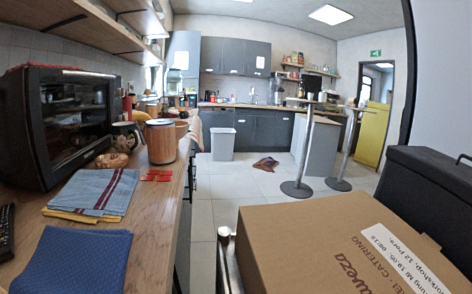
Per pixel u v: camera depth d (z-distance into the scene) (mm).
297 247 175
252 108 3013
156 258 176
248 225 216
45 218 180
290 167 2722
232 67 2980
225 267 236
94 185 293
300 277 134
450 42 171
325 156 2289
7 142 174
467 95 159
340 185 2061
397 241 143
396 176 231
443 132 285
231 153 2842
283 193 1972
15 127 172
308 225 211
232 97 3223
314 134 2222
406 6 303
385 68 4559
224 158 2856
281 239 190
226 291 186
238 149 3283
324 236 187
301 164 1925
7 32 171
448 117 257
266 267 151
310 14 2319
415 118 415
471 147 161
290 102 3643
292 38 3211
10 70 172
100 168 360
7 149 177
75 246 147
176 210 274
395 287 84
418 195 173
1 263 64
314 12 2205
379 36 2034
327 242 176
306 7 2144
